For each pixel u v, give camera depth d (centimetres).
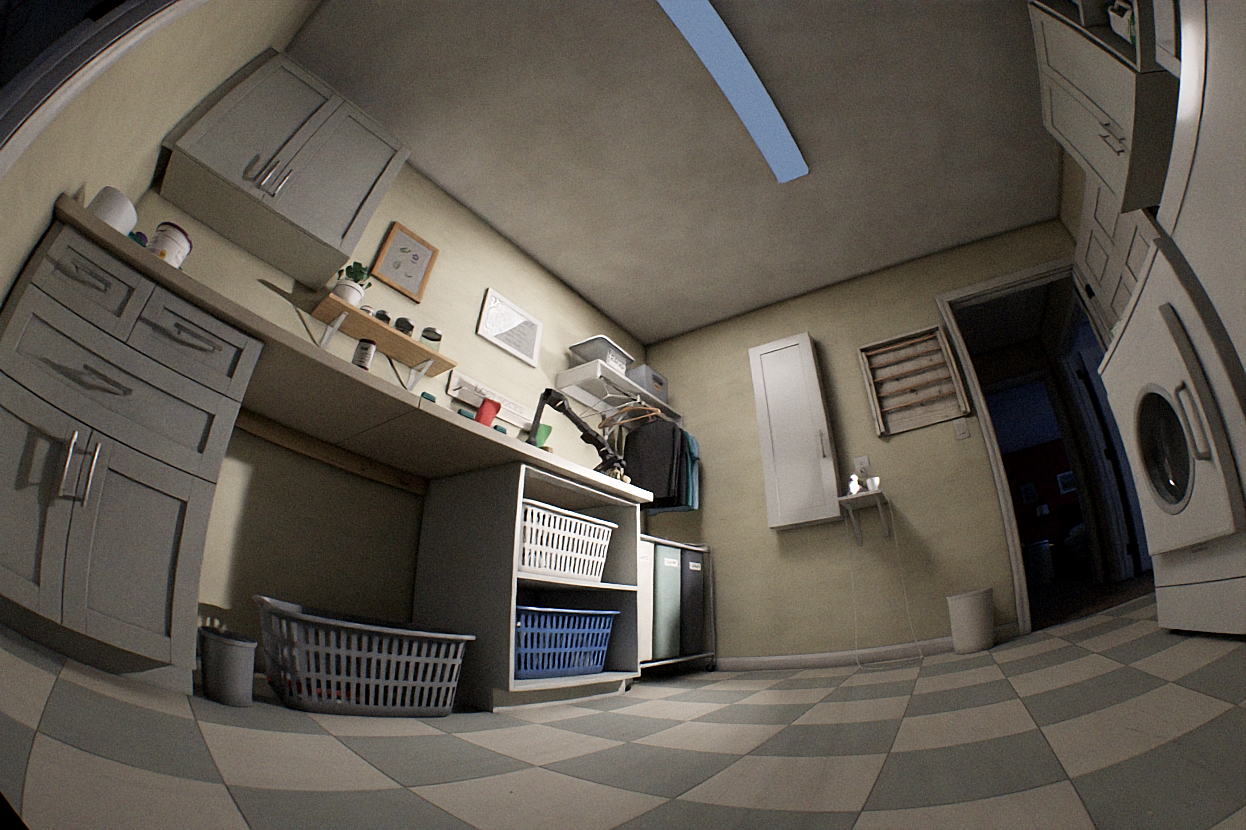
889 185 227.8
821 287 310.5
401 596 152.1
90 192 48.6
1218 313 42.3
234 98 99.0
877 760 62.5
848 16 143.6
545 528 162.6
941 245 266.2
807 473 251.1
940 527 209.9
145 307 59.4
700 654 240.8
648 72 176.0
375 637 93.1
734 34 157.8
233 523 106.8
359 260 176.3
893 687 127.6
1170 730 22.6
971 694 91.6
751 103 184.0
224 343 77.3
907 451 236.9
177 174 90.8
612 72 175.5
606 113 195.3
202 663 55.9
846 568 227.9
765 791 56.9
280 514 122.8
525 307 266.0
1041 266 225.1
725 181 233.2
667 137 208.5
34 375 32.6
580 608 192.8
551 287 292.3
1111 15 62.9
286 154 120.4
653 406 310.5
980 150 196.4
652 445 283.5
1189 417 54.8
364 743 63.6
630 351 353.7
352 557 141.1
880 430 246.2
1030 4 97.1
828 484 241.1
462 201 238.5
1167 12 35.2
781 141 202.2
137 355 57.0
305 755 47.3
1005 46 137.5
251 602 102.3
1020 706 67.4
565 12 147.2
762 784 60.5
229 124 99.2
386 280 185.1
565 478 168.5
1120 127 91.3
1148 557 205.3
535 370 259.1
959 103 173.4
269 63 110.6
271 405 116.8
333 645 83.7
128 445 52.2
